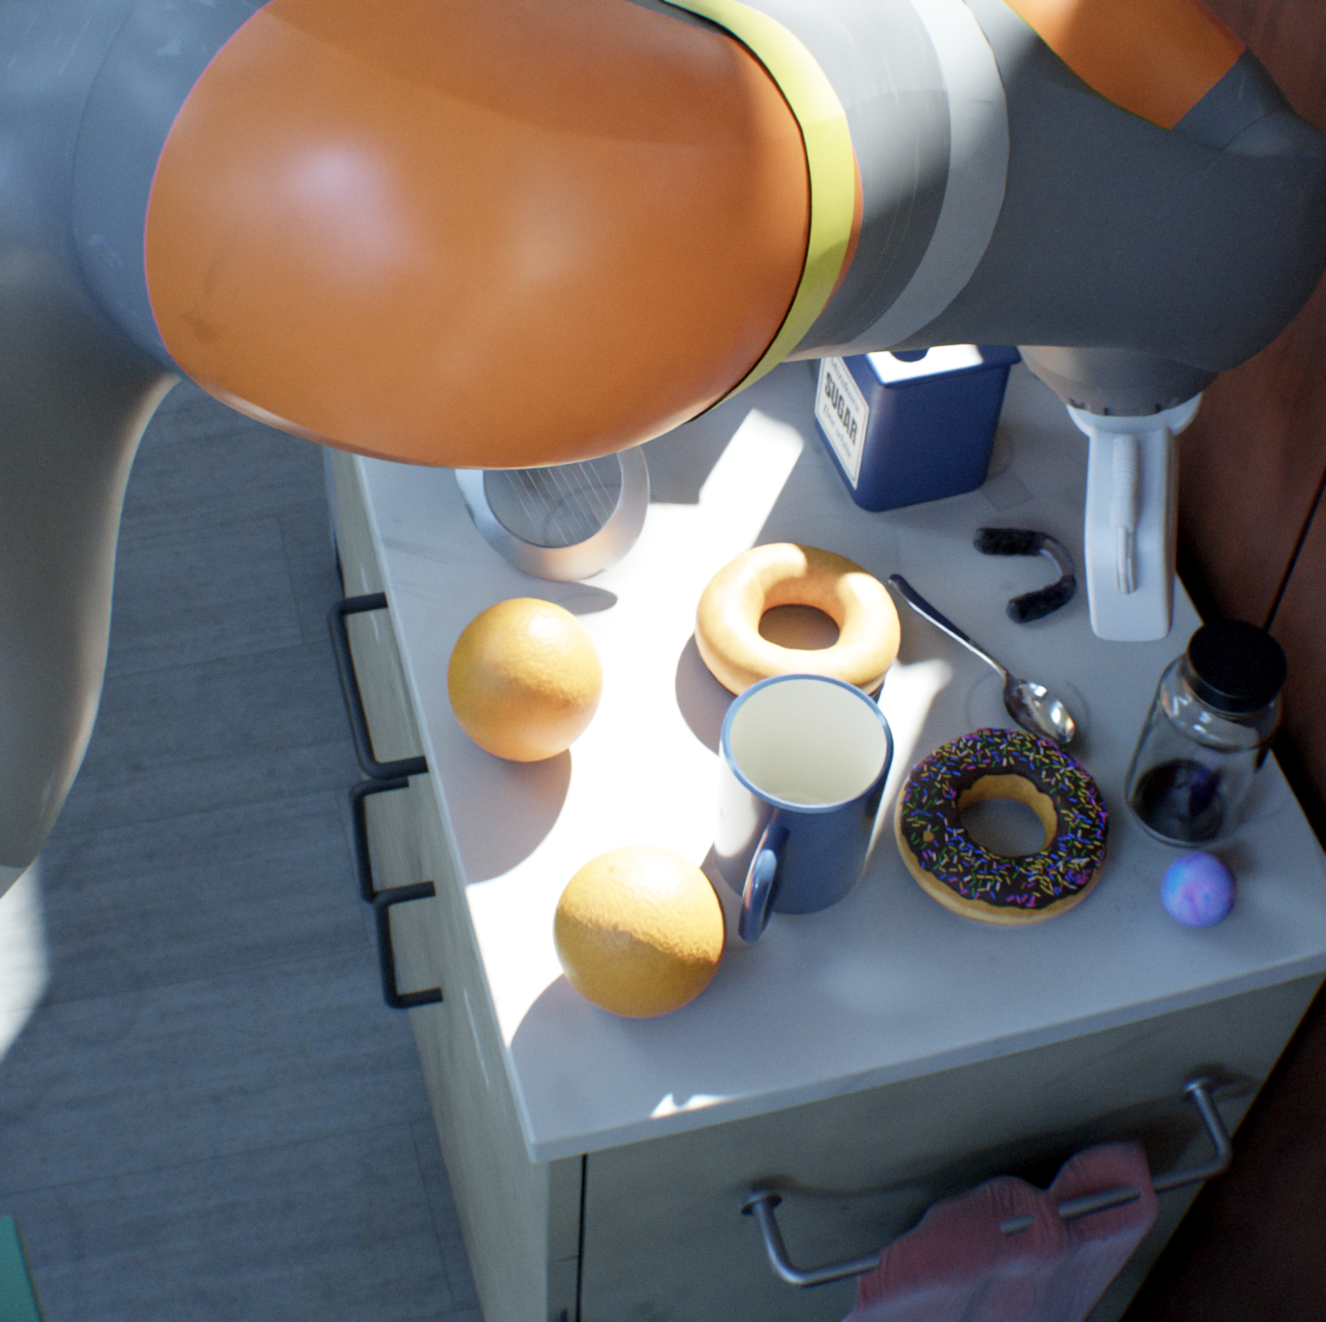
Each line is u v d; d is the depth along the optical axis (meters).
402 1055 1.841
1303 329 1.035
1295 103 1.004
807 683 0.985
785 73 0.527
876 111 0.581
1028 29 0.674
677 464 1.197
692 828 1.035
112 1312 1.660
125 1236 1.707
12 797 0.478
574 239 0.453
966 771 1.027
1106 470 0.923
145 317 0.486
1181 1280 1.364
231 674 2.112
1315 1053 1.138
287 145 0.446
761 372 0.561
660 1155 0.985
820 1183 1.063
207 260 0.460
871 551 1.161
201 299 0.466
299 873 1.961
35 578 0.486
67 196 0.488
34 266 0.500
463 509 1.166
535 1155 0.928
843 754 1.009
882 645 1.079
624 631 1.115
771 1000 0.973
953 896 0.991
